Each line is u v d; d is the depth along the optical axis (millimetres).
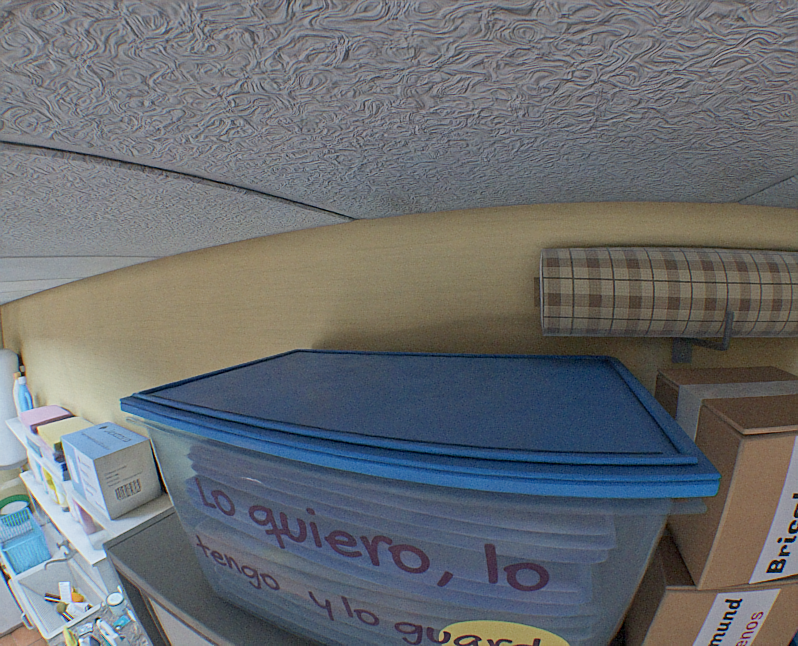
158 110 174
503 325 569
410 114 229
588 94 188
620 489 176
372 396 359
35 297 1445
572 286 416
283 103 198
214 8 104
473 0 116
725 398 246
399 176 376
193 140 228
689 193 382
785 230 378
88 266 794
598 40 133
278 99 192
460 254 581
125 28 98
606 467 188
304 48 145
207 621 339
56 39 85
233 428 275
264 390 387
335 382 418
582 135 253
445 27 135
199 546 360
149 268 903
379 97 203
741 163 250
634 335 427
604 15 114
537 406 303
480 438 246
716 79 138
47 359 1424
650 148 260
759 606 177
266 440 262
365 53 155
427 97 205
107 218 386
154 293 902
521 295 554
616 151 279
